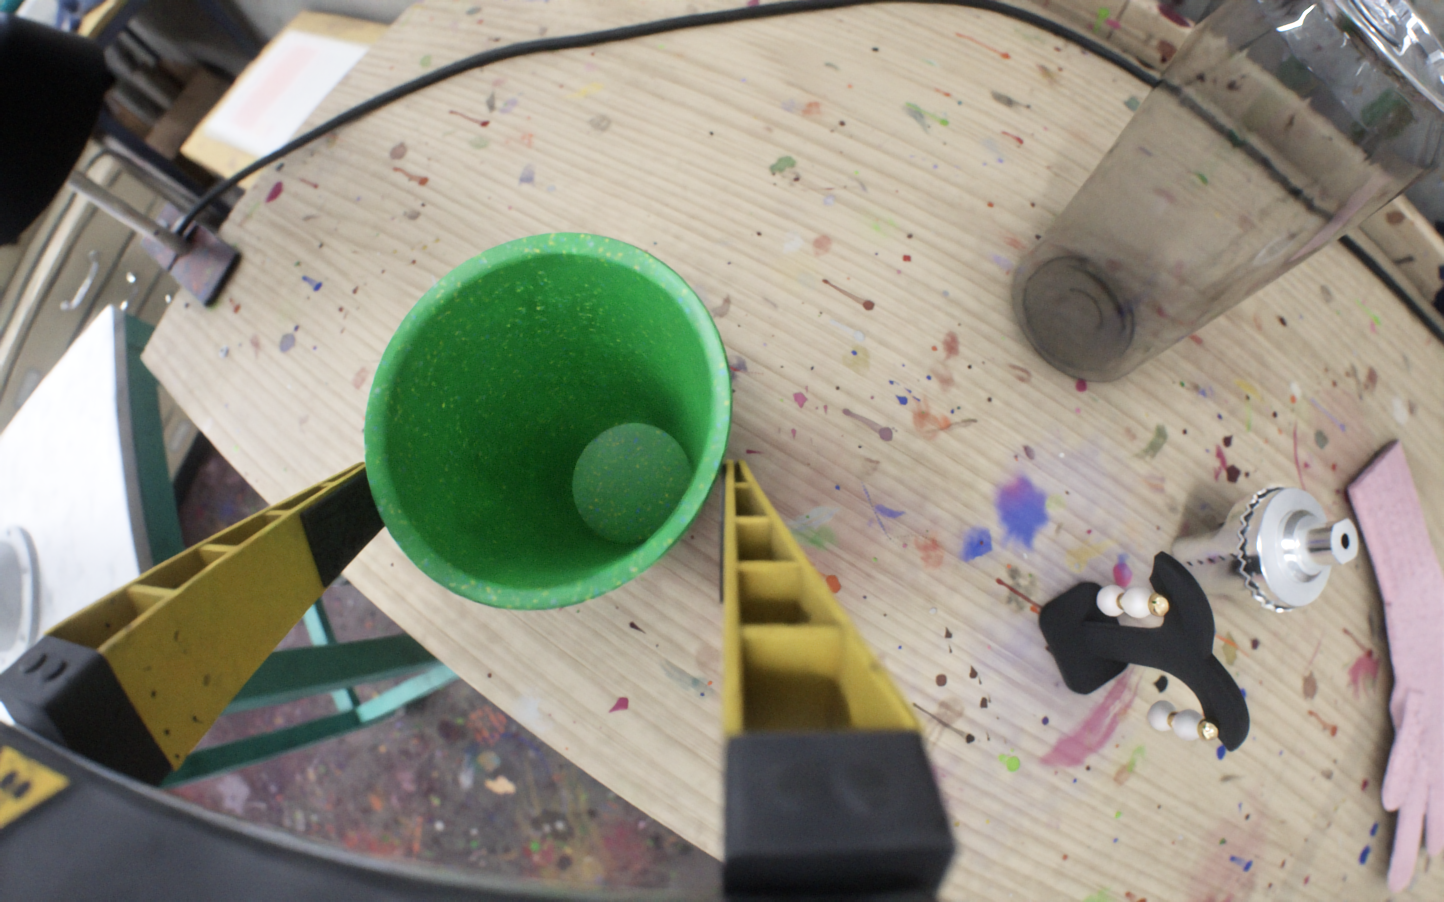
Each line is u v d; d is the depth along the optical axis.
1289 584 0.142
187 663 0.068
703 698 0.203
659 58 0.259
